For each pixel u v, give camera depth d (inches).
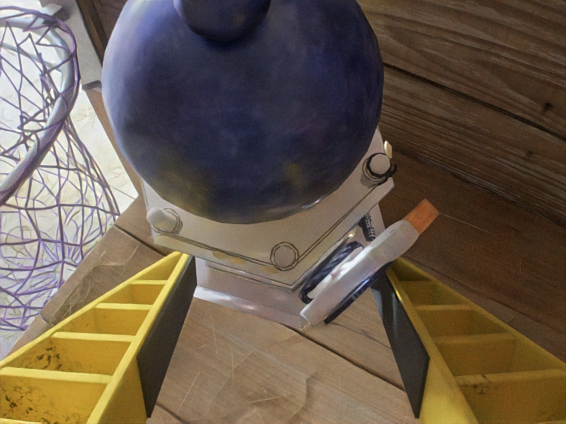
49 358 3.78
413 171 23.21
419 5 16.74
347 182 4.23
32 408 3.30
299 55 2.09
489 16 15.47
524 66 16.22
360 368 18.11
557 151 18.27
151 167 2.42
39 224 62.00
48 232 61.26
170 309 4.60
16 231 61.50
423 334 3.87
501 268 20.18
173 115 2.15
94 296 20.06
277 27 2.06
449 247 20.85
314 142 2.28
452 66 18.13
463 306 4.37
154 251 21.22
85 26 28.95
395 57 19.39
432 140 22.08
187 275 5.46
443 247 20.86
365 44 2.38
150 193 4.25
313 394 17.61
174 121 2.16
